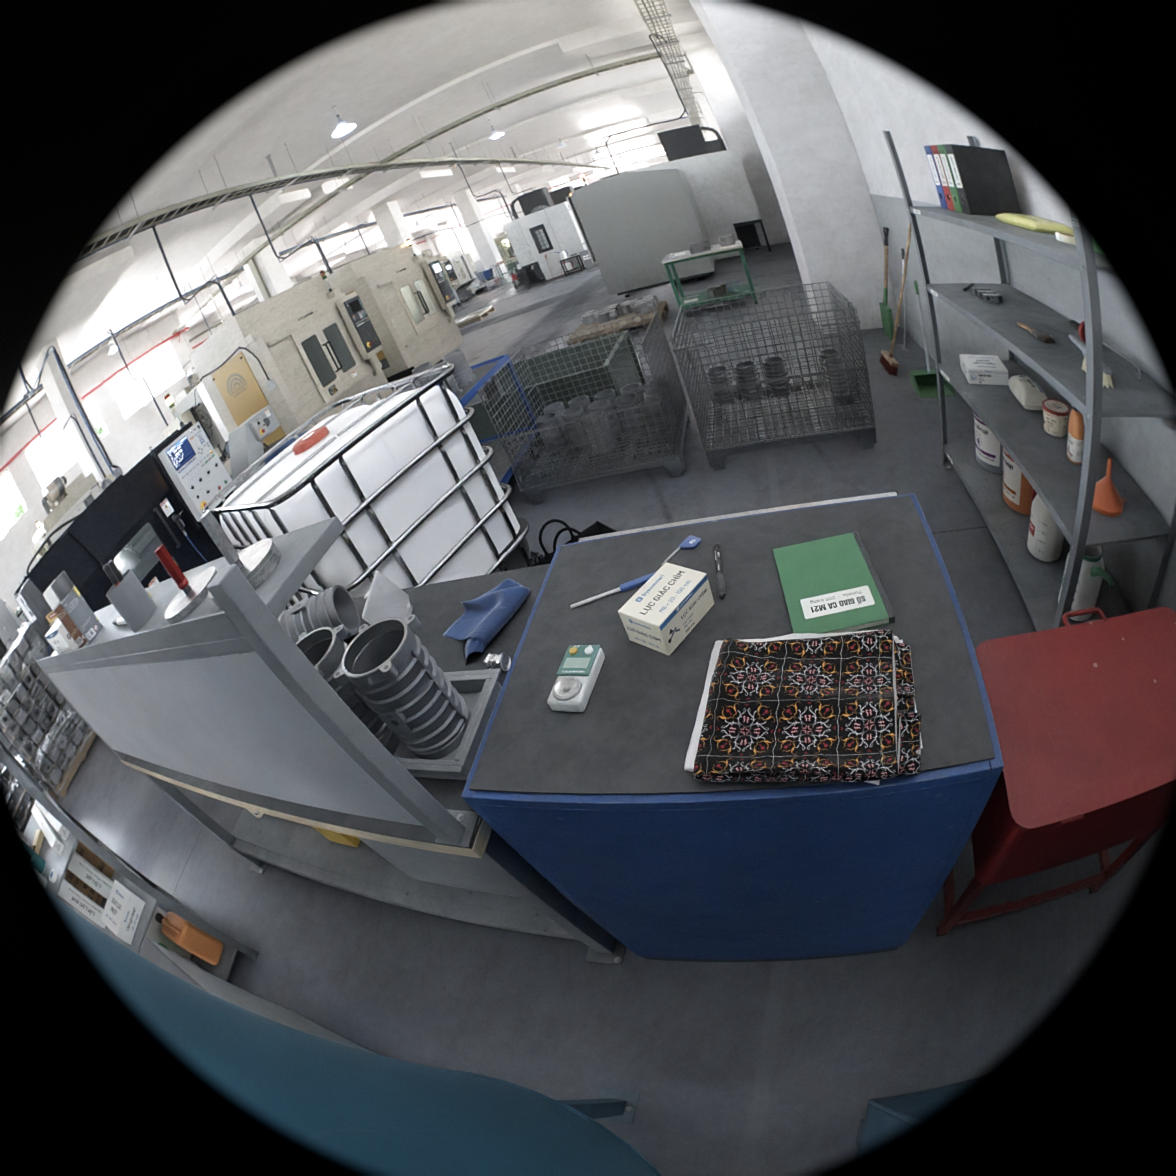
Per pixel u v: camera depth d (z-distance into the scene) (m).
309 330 5.342
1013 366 1.966
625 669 0.846
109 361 11.370
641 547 1.067
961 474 2.238
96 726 1.339
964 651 0.637
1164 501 0.994
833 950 1.093
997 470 2.136
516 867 1.029
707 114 12.981
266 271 11.925
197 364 4.953
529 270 16.326
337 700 0.681
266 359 4.852
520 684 0.898
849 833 0.647
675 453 3.163
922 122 1.701
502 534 2.617
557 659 0.913
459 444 2.339
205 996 0.300
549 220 14.148
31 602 2.681
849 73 2.187
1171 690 0.570
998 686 0.804
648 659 0.845
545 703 0.848
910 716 0.586
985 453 2.145
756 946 1.103
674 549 1.027
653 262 7.960
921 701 0.615
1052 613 1.504
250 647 0.597
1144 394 0.845
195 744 0.953
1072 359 1.089
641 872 0.837
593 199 7.342
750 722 0.670
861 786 0.573
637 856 0.791
